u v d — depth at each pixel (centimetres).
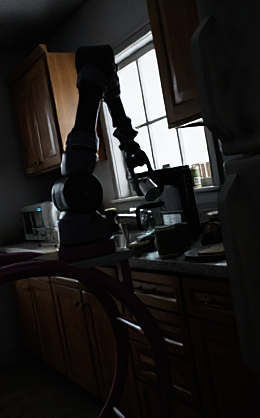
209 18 95.9
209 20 95.9
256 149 94.6
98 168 316.2
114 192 298.9
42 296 280.7
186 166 197.1
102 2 274.7
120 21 262.0
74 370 257.4
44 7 290.2
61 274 123.2
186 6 167.3
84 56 138.6
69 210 130.7
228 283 132.8
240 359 134.6
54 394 275.7
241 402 137.4
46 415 250.3
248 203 97.4
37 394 280.0
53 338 276.9
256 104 90.9
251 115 92.5
